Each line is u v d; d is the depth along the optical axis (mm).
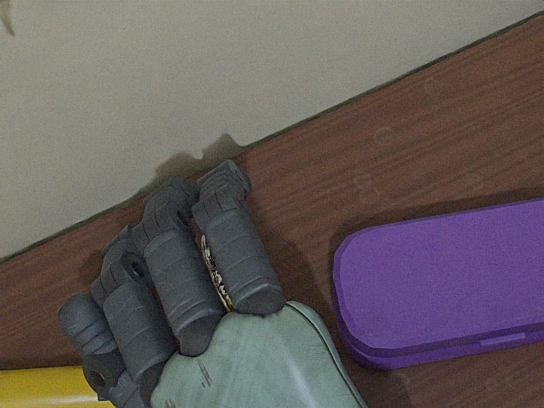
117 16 536
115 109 597
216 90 633
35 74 540
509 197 657
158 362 474
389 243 598
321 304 620
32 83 544
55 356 603
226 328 459
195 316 469
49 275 628
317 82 683
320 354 453
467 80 700
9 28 505
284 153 671
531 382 598
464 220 605
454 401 592
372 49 685
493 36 753
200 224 497
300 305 464
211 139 674
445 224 604
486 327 574
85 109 584
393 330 572
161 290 484
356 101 691
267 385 449
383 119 684
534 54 711
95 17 529
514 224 604
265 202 654
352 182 661
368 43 677
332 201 654
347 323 576
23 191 616
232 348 455
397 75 728
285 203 653
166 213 503
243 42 608
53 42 528
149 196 543
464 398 593
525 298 582
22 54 523
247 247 479
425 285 585
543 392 595
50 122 577
